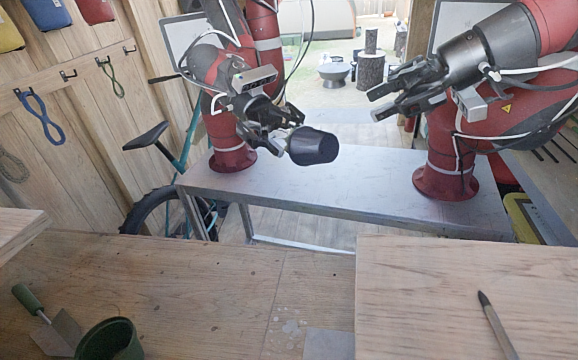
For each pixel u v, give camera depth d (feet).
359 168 3.726
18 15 3.912
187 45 3.124
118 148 5.658
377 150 4.026
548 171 2.989
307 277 2.323
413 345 0.635
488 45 1.288
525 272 0.748
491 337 0.633
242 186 3.644
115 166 5.403
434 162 3.096
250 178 3.766
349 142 9.740
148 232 6.424
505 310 0.677
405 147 9.185
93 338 1.830
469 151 2.893
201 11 3.060
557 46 1.244
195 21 3.049
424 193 3.214
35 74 3.937
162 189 4.585
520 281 0.730
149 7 6.351
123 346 1.984
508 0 2.157
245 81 1.747
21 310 2.317
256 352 1.907
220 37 2.539
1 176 3.397
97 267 2.598
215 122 3.512
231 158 3.900
